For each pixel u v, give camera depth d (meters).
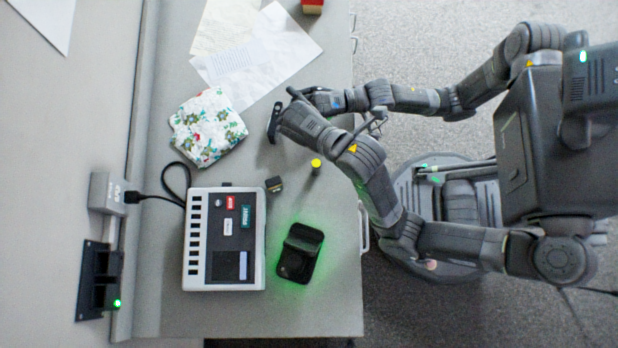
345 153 0.763
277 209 1.042
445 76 2.067
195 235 0.930
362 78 2.070
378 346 1.759
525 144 0.813
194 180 1.063
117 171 0.953
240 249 0.920
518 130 0.845
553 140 0.772
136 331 0.974
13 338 0.607
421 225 0.969
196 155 1.058
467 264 0.895
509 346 1.751
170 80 1.135
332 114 1.004
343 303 0.983
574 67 0.607
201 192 0.955
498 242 0.836
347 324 0.971
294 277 0.981
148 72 1.101
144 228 1.035
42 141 0.684
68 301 0.750
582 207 0.740
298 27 1.169
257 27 1.171
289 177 1.062
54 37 0.714
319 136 0.810
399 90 1.062
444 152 1.711
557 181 0.753
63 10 0.742
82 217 0.802
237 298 0.990
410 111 1.120
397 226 0.912
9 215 0.605
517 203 0.865
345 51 1.149
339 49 1.151
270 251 1.016
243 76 1.134
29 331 0.643
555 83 0.799
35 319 0.658
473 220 1.525
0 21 0.591
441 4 2.170
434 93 1.145
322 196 1.048
